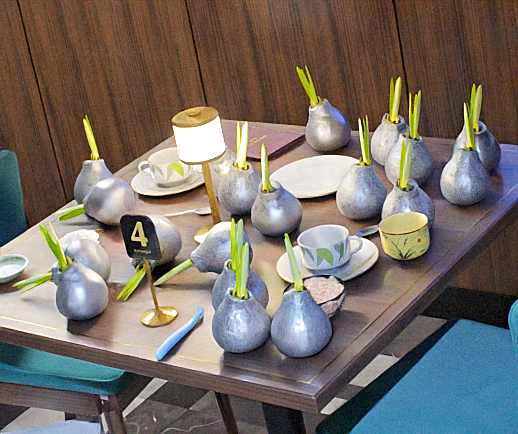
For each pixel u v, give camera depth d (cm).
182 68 386.5
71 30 405.0
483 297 360.6
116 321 239.0
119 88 404.0
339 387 211.5
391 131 272.5
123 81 401.9
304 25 355.8
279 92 370.3
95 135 418.6
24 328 242.8
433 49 336.5
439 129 345.9
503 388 248.3
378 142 273.9
